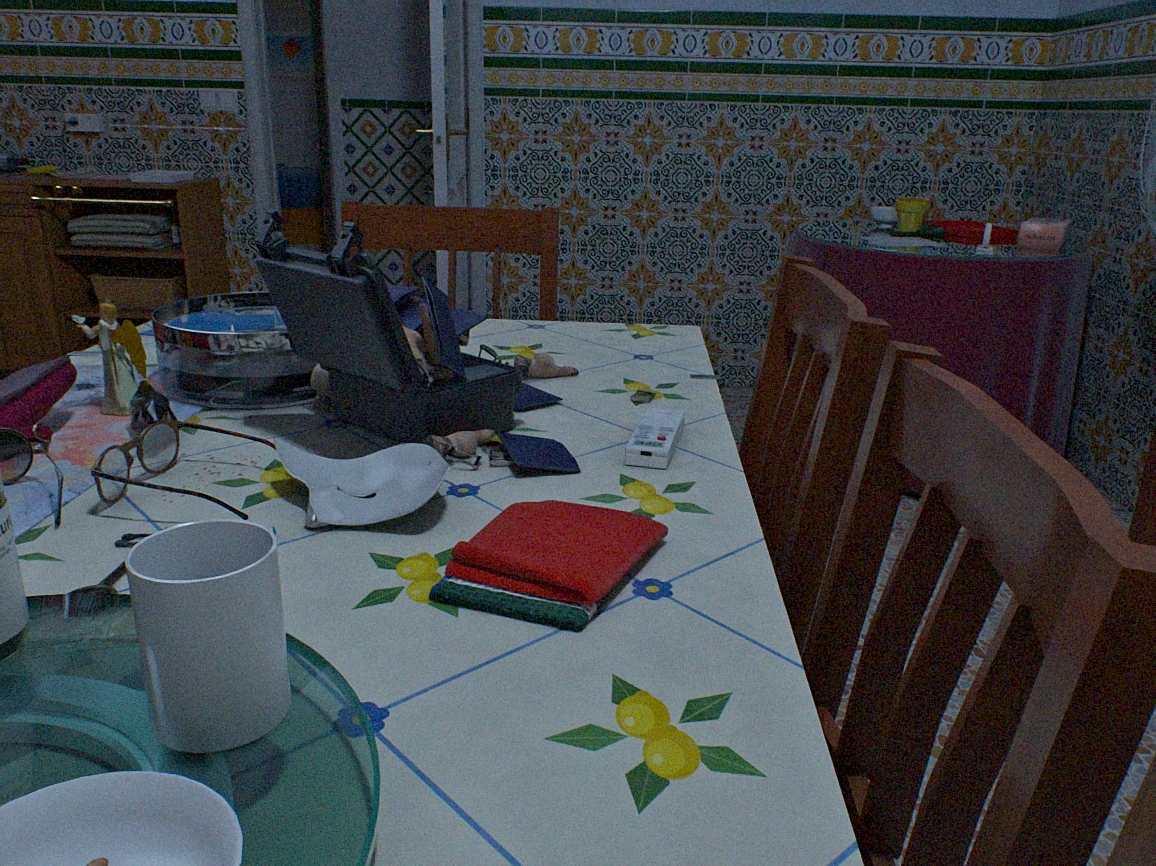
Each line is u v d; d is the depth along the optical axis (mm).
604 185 3716
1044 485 506
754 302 3842
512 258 3832
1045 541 499
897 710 637
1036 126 3552
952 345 2654
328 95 4699
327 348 988
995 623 2158
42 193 3489
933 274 2630
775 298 1212
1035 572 511
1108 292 2972
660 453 962
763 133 3621
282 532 805
